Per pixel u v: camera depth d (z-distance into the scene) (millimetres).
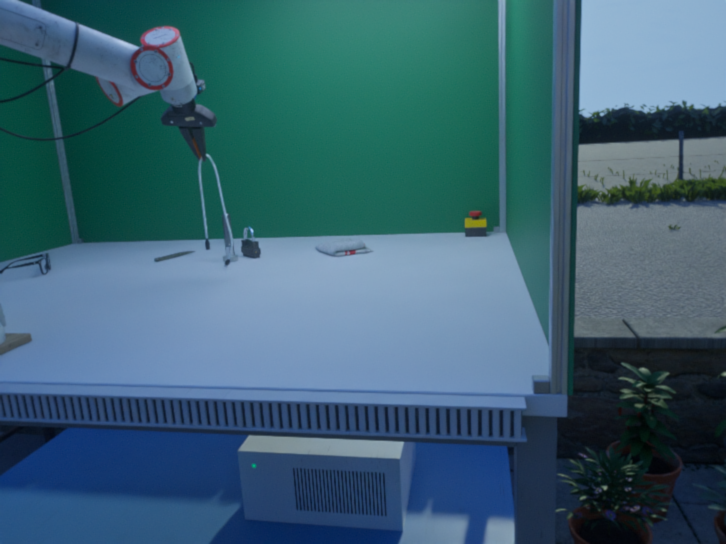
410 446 1664
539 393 686
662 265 5275
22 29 922
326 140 1965
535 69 964
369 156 1950
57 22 955
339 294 1212
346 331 963
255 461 1510
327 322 1020
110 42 1012
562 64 605
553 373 676
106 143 2118
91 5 2013
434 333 928
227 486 1719
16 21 914
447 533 1457
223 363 847
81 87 2087
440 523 1497
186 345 938
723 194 9715
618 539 1528
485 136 1866
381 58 1872
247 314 1100
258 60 1947
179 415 750
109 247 2071
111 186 2153
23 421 799
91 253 1956
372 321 1011
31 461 1931
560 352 673
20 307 1257
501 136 1838
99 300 1280
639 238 6681
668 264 5301
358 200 1990
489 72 1821
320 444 1522
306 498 1505
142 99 2054
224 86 1989
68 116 2122
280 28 1910
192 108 1296
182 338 976
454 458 1801
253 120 1996
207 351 904
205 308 1161
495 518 1504
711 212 8413
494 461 1771
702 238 6461
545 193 856
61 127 2137
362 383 747
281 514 1532
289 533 1491
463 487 1647
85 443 2034
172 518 1581
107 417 775
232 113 2005
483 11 1785
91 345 967
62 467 1881
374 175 1961
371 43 1868
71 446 2018
